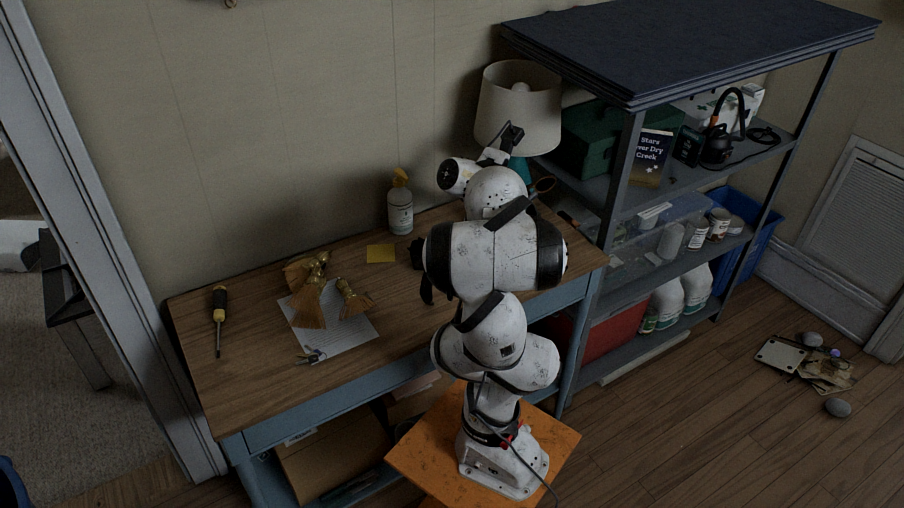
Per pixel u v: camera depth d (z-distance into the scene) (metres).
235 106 1.274
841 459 2.019
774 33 1.471
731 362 2.344
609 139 1.649
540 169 1.778
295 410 1.253
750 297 2.639
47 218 1.192
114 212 1.249
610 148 1.663
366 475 1.695
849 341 2.447
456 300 1.451
